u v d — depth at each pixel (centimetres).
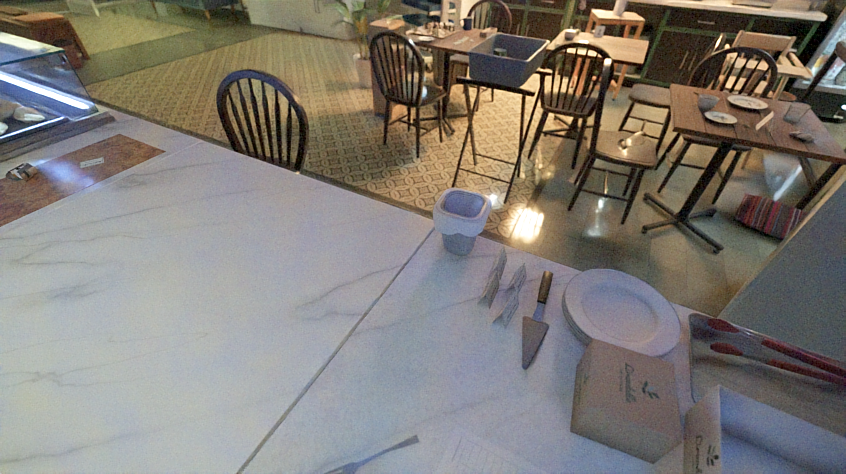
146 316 72.1
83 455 53.8
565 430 57.9
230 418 58.2
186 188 104.7
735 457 55.5
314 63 480.6
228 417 58.3
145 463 53.2
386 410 59.6
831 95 362.5
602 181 283.3
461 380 63.7
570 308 70.6
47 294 75.5
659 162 291.1
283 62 480.8
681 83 409.2
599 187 276.9
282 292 77.3
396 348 68.1
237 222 94.0
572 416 58.8
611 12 378.9
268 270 81.9
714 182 285.8
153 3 694.2
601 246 227.6
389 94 286.1
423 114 368.5
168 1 663.7
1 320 70.7
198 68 455.8
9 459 53.2
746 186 282.6
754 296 160.5
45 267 81.1
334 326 71.4
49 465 52.8
